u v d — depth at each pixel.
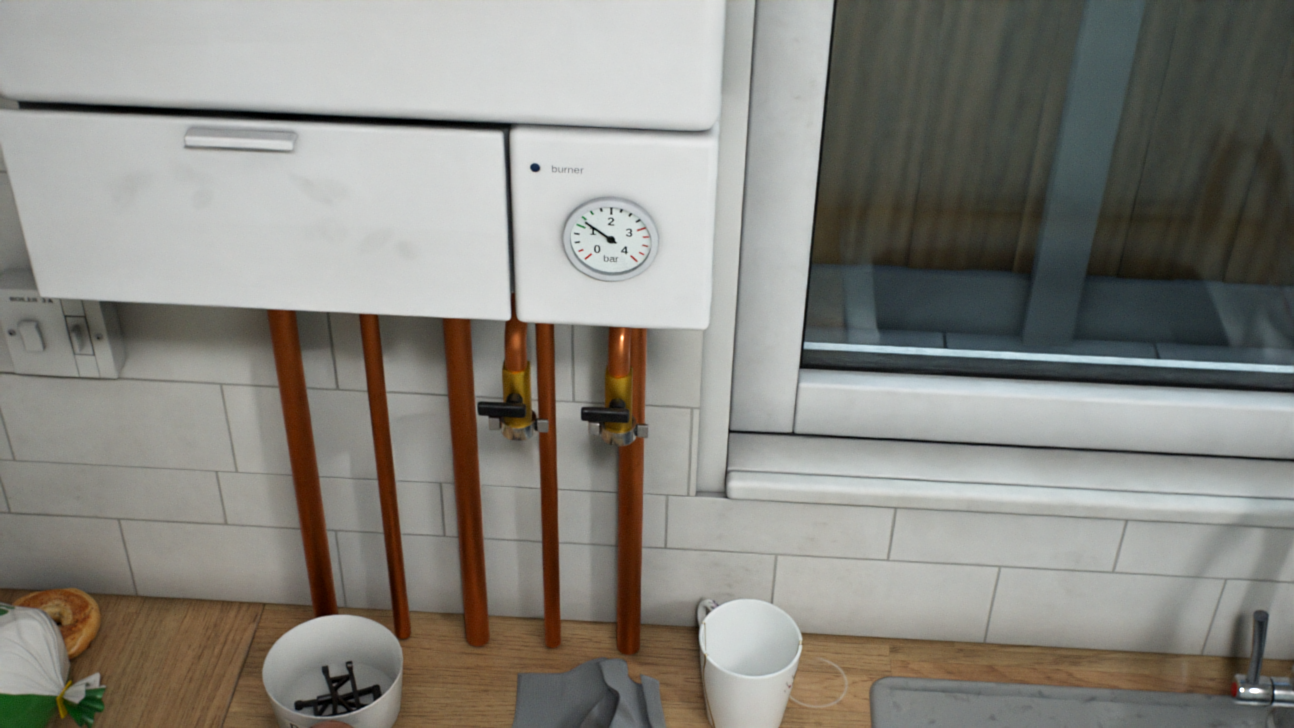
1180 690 1.453
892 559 1.435
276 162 0.886
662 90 0.845
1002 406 1.398
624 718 1.367
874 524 1.411
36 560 1.500
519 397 1.085
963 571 1.439
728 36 1.147
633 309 0.932
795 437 1.430
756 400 1.410
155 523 1.462
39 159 0.894
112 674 1.445
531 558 1.461
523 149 0.871
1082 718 1.421
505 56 0.838
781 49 1.206
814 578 1.455
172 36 0.843
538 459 1.388
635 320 0.936
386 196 0.895
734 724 1.376
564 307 0.934
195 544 1.475
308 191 0.896
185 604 1.516
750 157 1.263
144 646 1.472
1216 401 1.388
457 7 0.823
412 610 1.511
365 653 1.448
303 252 0.921
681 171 0.874
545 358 1.274
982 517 1.398
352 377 1.345
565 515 1.426
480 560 1.415
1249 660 1.364
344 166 0.885
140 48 0.848
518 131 0.868
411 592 1.497
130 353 1.343
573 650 1.478
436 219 0.902
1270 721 1.412
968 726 1.411
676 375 1.323
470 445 1.332
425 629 1.496
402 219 0.903
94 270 0.938
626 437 1.106
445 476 1.406
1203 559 1.413
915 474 1.392
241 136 0.867
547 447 1.330
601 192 0.885
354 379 1.346
